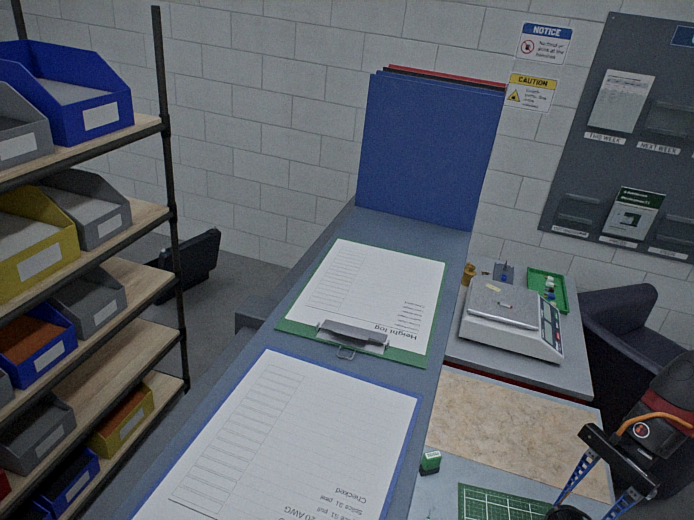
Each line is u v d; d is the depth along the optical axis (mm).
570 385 1509
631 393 1947
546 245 2940
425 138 1022
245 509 485
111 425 1961
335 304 794
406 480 537
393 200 1107
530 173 2777
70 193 1723
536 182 2790
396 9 2594
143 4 2986
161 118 1709
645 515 2169
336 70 2830
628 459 763
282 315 755
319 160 3118
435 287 872
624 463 760
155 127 1676
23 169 1236
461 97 965
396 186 1089
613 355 1964
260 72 2967
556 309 1779
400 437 582
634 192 2599
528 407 1406
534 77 2548
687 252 2713
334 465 539
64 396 1803
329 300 802
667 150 2514
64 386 1842
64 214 1461
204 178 3435
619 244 2800
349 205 2151
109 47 3186
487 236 3023
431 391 657
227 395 607
